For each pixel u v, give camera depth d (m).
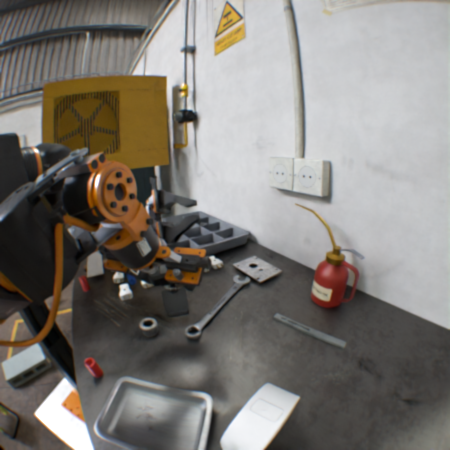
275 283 0.495
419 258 0.299
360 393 0.189
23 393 0.508
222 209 0.874
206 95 0.801
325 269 0.386
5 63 1.231
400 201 0.323
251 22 0.493
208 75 0.758
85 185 0.144
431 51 0.160
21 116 1.750
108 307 0.400
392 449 0.078
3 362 0.574
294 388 0.227
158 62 1.210
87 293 0.438
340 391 0.204
